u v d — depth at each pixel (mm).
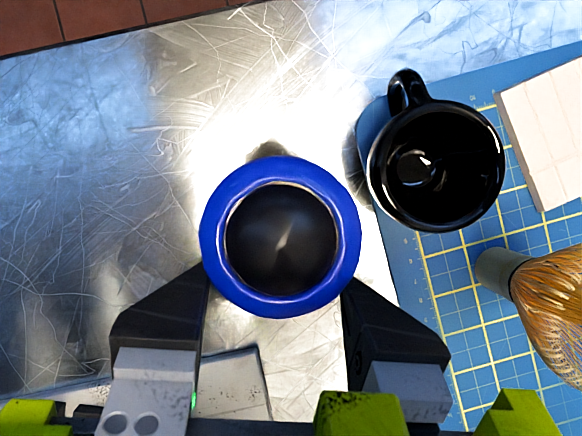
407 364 148
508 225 277
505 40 270
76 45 262
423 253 277
